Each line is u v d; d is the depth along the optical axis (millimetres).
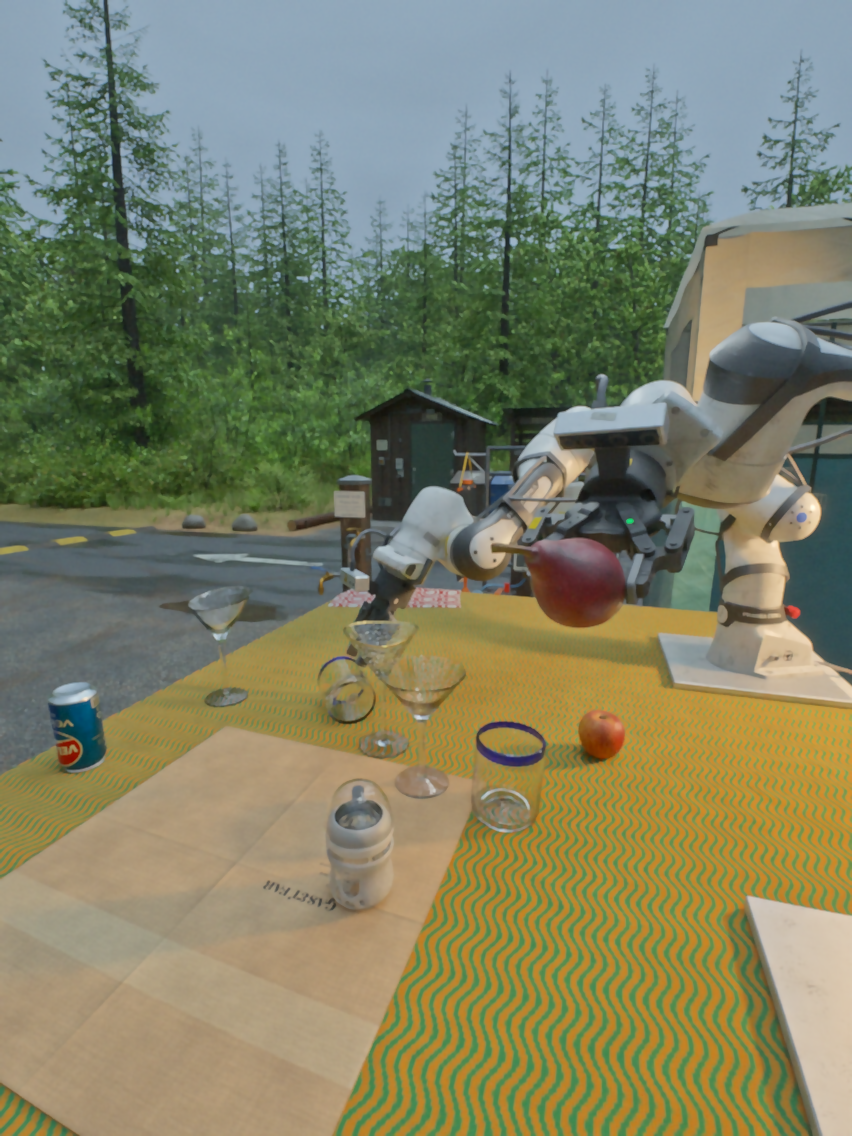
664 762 769
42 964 444
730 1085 358
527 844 604
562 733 854
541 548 363
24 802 668
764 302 2286
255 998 421
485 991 432
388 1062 377
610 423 423
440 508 911
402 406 10560
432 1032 399
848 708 929
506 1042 391
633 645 1262
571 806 672
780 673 1029
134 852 582
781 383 435
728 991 427
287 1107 345
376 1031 396
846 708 929
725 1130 331
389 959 457
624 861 576
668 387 566
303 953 462
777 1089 353
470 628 1391
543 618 1479
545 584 369
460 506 939
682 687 1015
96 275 12543
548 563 360
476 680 1062
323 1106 346
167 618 4310
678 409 445
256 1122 336
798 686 990
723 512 1102
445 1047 388
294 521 9632
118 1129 329
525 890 538
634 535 410
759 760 770
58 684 3017
